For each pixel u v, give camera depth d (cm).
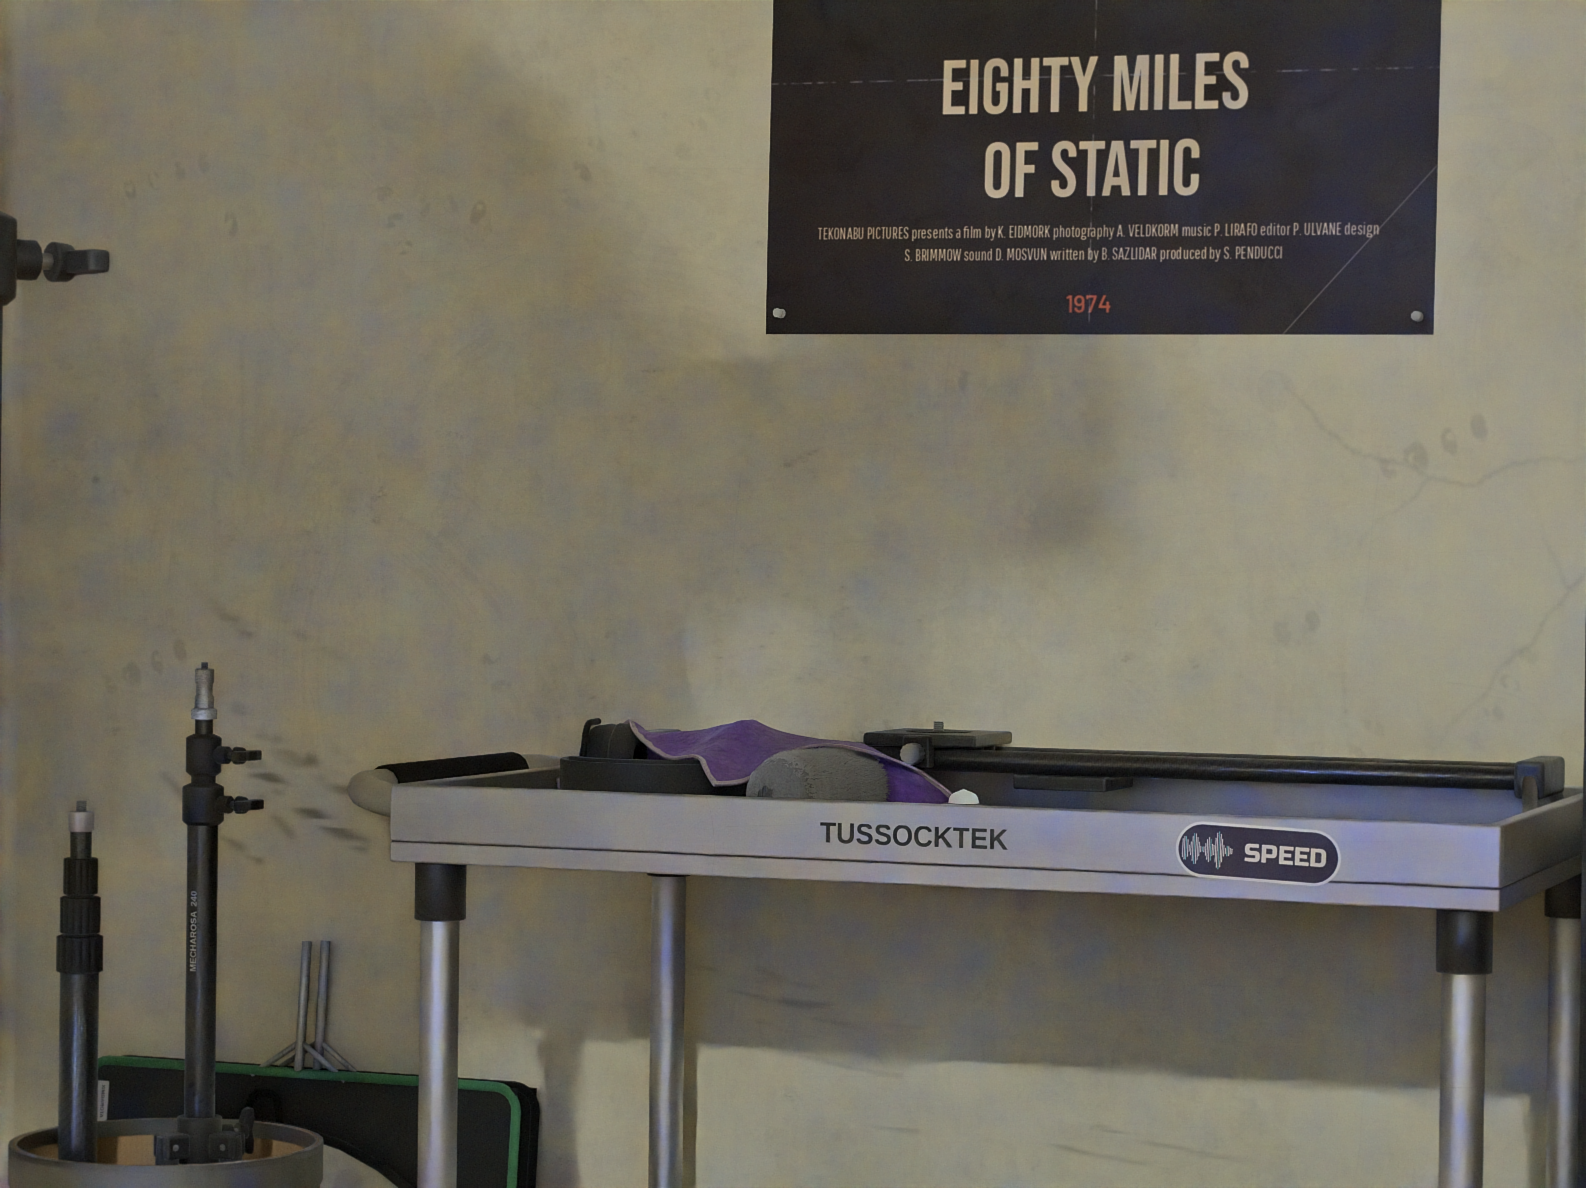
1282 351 318.5
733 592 336.8
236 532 355.0
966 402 328.7
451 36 346.7
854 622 332.6
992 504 327.9
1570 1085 301.1
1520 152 311.2
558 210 342.9
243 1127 302.8
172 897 357.7
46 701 362.7
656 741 300.2
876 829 271.9
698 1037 338.1
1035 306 326.3
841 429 333.0
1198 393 321.2
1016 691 327.2
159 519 358.0
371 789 293.8
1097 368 324.4
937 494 329.7
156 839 358.3
